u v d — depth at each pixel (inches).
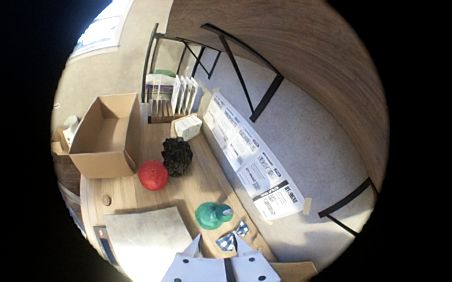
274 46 2.85
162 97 43.04
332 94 2.50
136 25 14.74
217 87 18.12
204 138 21.44
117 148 10.98
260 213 11.65
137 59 26.83
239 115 14.35
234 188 16.11
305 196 7.07
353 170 3.21
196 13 2.04
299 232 6.29
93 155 4.79
